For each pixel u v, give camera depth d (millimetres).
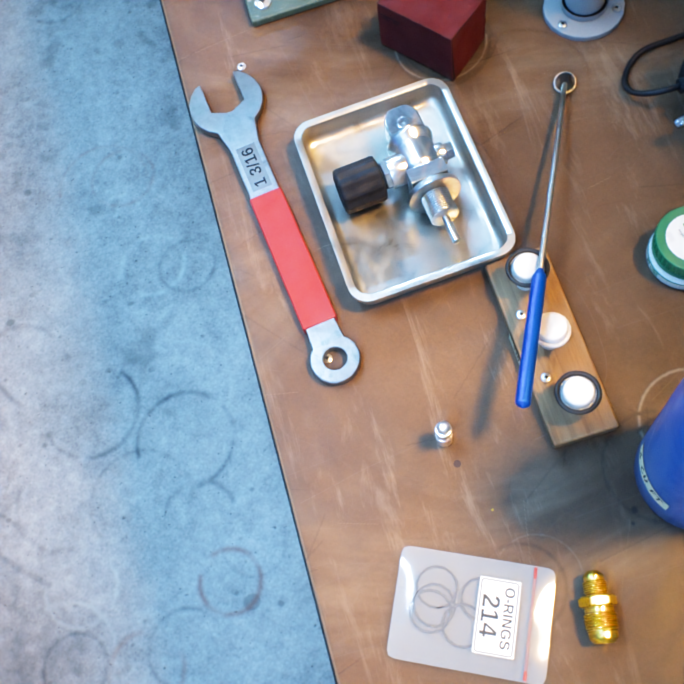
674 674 581
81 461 1635
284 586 1506
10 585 1571
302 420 677
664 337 662
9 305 1773
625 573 607
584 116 738
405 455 657
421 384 675
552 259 696
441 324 690
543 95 750
